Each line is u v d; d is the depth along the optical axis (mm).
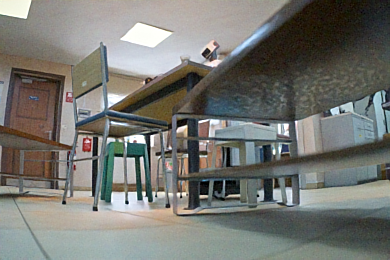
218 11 3764
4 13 3270
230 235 647
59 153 4913
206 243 564
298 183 1316
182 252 485
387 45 554
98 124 1496
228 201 2032
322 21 492
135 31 4219
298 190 1310
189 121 1523
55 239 530
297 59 670
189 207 1435
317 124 3645
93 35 4265
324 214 872
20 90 4792
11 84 4517
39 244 470
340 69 718
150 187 2076
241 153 1816
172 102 2136
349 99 997
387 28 482
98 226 771
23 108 4782
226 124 2715
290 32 543
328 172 3478
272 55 653
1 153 4234
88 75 1497
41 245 458
